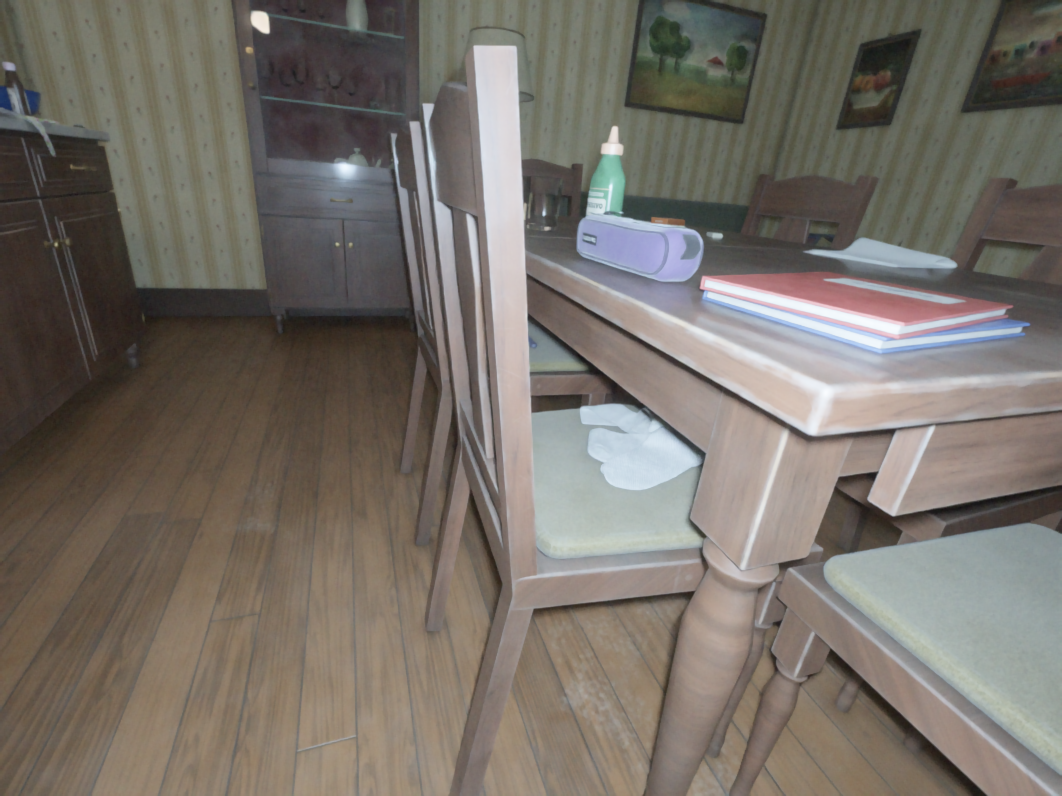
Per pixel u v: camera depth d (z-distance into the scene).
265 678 0.880
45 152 1.448
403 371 2.302
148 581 1.059
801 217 1.398
